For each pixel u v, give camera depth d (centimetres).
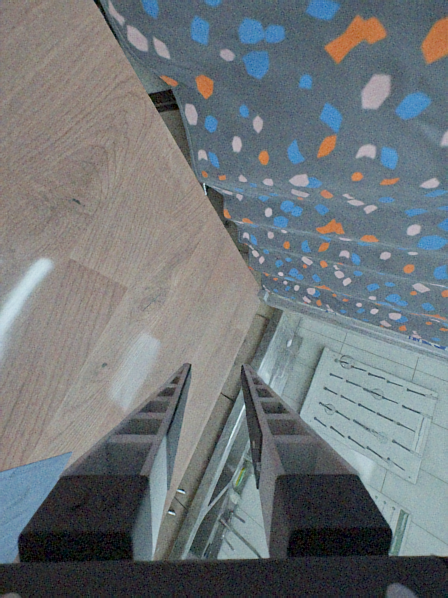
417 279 33.2
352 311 56.1
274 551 5.8
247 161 26.1
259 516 131.1
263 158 24.9
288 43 16.6
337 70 17.0
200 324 45.7
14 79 15.1
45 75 16.3
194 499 92.6
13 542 25.4
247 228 44.8
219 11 15.1
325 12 13.8
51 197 18.8
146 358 35.0
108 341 28.0
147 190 26.1
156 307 33.4
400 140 18.0
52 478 27.2
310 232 34.8
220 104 23.5
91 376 27.5
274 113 21.4
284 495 5.4
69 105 17.9
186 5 15.4
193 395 53.0
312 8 13.7
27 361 21.0
